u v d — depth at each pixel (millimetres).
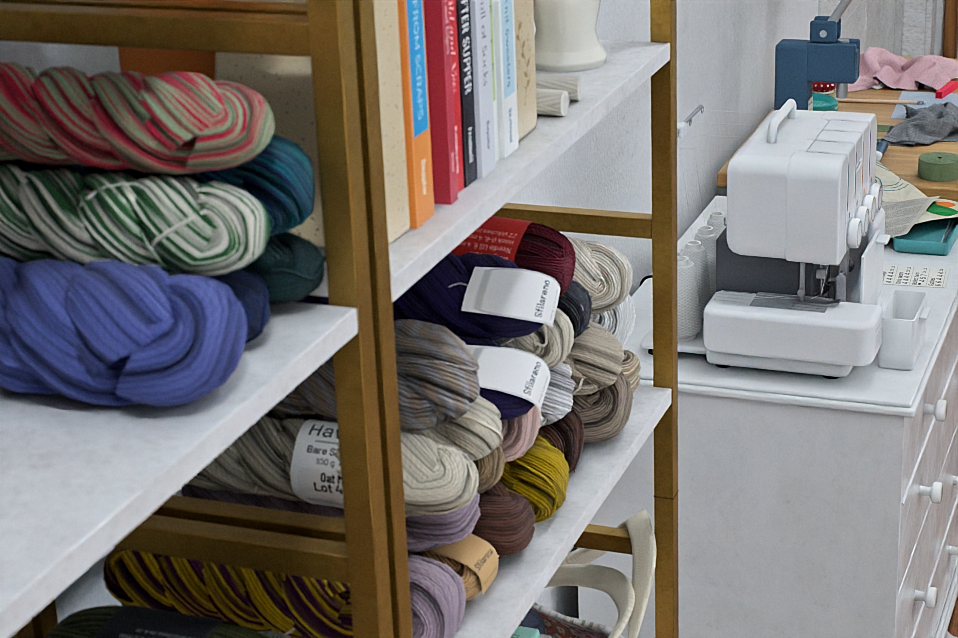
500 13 1386
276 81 1215
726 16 3400
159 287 1014
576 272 1703
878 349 2501
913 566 2708
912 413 2439
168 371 983
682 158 3206
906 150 3410
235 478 1417
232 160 1046
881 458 2489
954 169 3227
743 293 2564
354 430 1179
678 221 3220
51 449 975
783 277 2547
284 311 1146
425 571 1414
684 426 2575
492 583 1526
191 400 1000
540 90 1525
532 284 1522
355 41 1118
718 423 2555
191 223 1035
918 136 3452
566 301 1653
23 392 1031
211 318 993
